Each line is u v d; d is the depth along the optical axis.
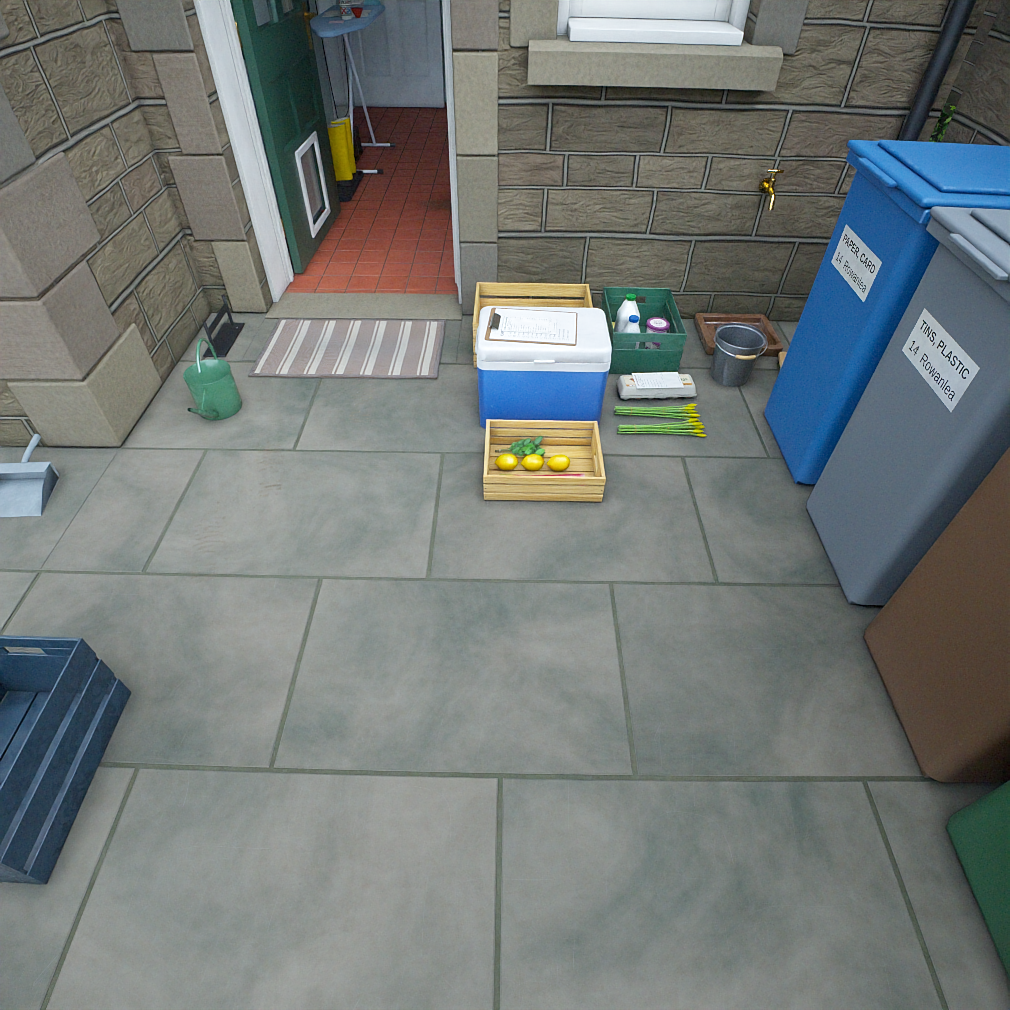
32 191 1.787
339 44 5.260
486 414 2.302
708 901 1.281
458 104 2.306
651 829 1.381
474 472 2.191
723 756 1.497
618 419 2.408
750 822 1.391
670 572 1.889
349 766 1.473
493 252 2.722
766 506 2.086
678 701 1.596
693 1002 1.162
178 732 1.524
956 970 1.191
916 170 1.547
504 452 2.237
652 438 2.330
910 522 1.538
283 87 2.882
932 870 1.318
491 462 2.215
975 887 1.266
